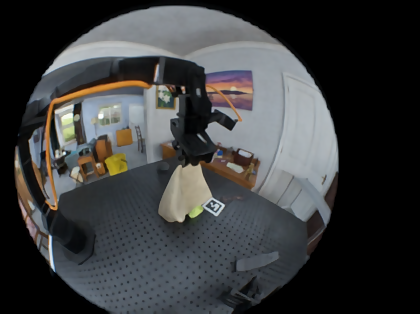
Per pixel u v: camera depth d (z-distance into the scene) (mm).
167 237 261
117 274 111
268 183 879
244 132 992
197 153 130
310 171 328
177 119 218
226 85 877
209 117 153
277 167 746
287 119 477
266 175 889
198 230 286
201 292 85
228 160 1017
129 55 624
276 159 733
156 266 167
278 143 674
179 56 1000
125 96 3349
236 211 346
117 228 268
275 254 100
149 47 655
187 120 148
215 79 938
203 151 133
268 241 174
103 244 187
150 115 1381
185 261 186
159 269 159
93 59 344
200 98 112
